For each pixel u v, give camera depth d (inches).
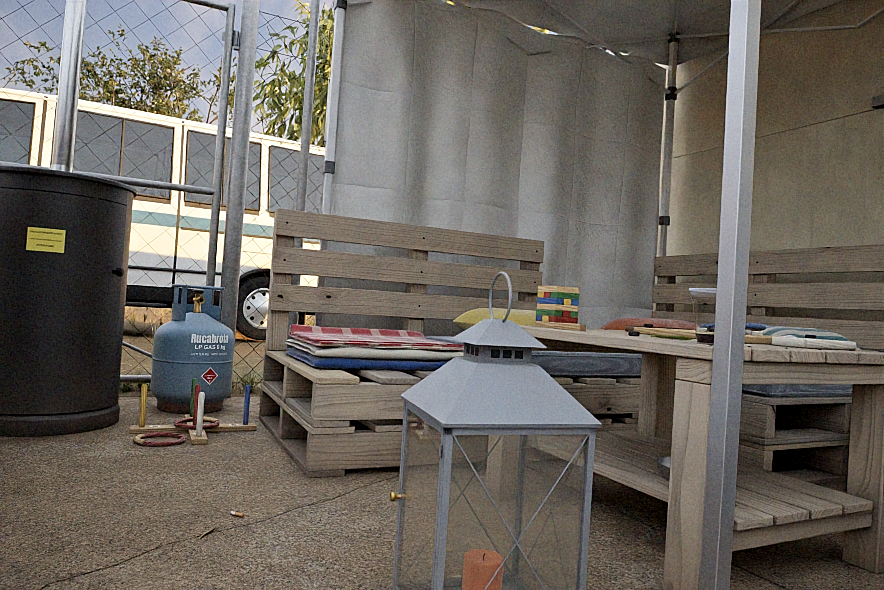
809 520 44.34
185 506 52.88
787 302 97.90
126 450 69.48
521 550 32.36
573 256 122.68
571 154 121.25
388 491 60.99
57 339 73.84
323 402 64.04
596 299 125.90
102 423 78.96
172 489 57.12
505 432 32.08
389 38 103.43
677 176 132.62
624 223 126.78
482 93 111.42
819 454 78.47
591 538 51.59
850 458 49.63
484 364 34.31
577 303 60.89
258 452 72.65
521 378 34.32
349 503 56.61
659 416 69.23
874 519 47.63
